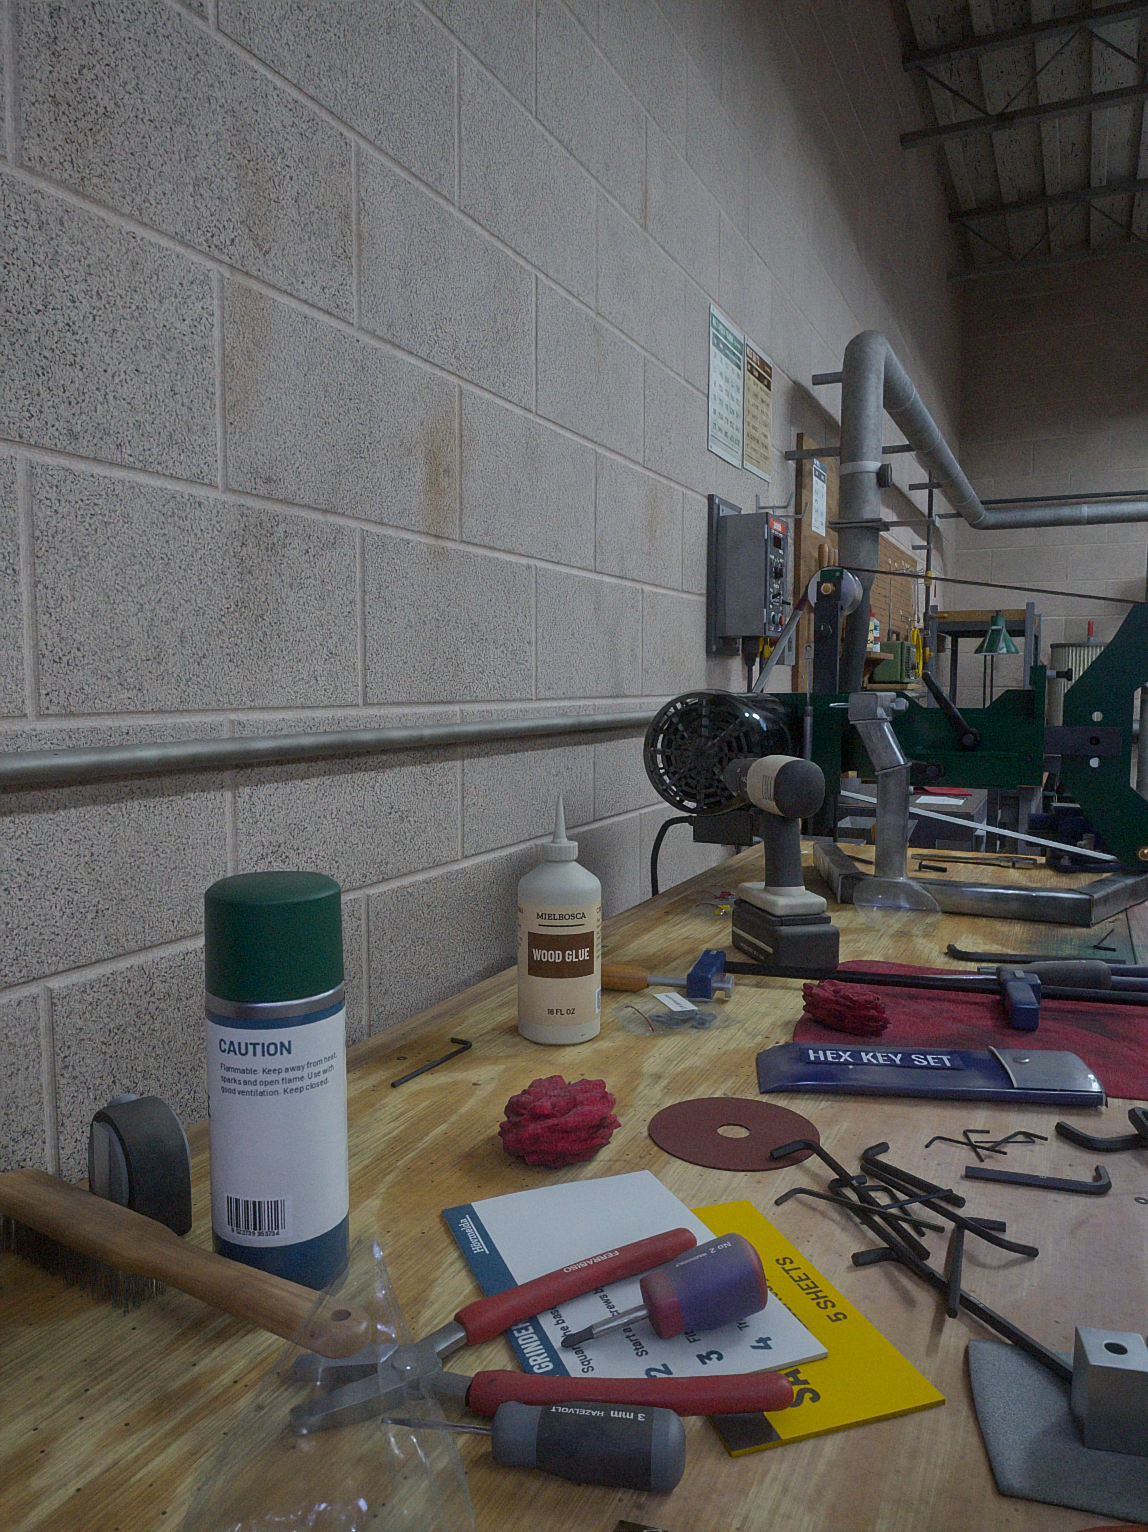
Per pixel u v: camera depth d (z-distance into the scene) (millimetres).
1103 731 1425
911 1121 724
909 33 3927
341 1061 511
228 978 482
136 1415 431
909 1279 532
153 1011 909
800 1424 423
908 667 3772
